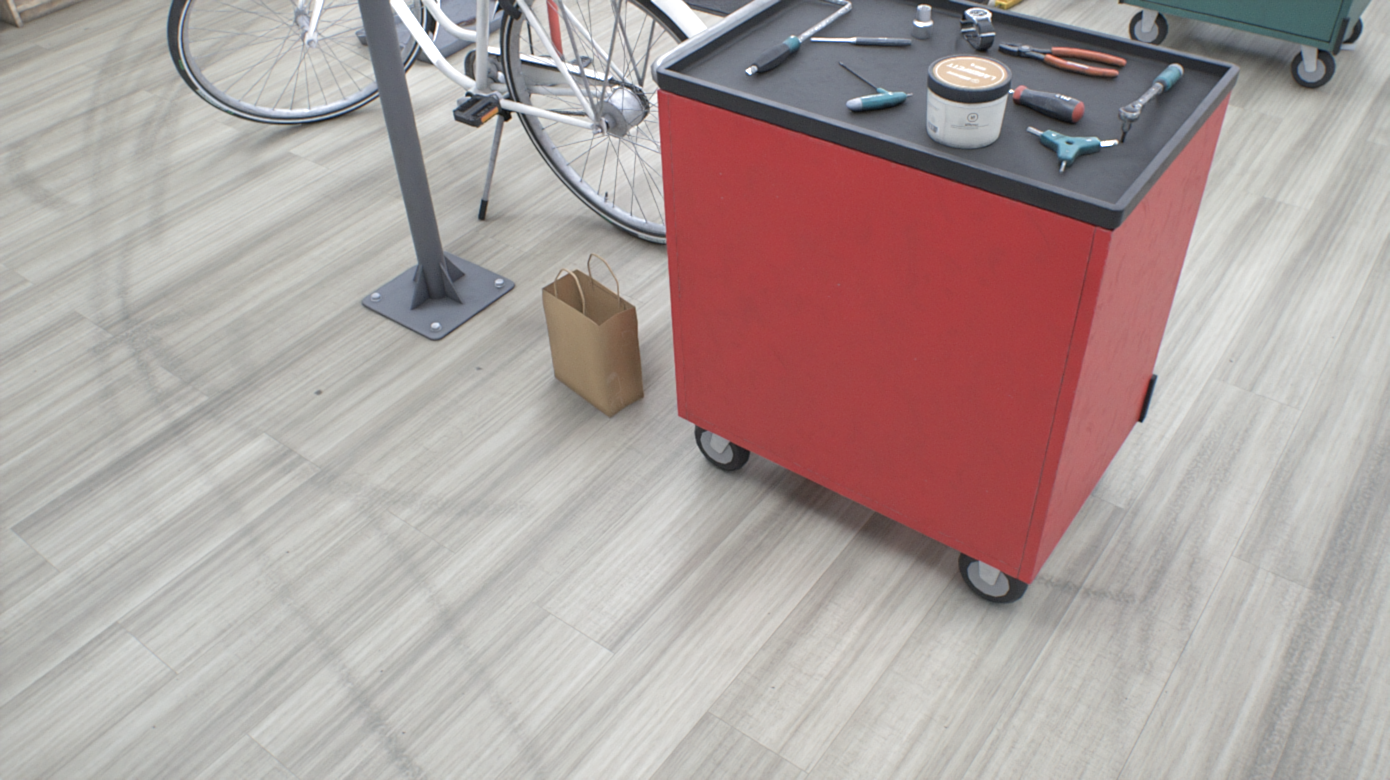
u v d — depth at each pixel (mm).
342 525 2072
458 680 1805
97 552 2041
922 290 1541
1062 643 1814
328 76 3535
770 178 1599
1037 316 1447
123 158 3184
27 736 1748
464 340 2478
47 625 1916
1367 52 3411
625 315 2160
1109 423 1766
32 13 4016
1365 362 2309
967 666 1789
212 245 2813
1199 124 1474
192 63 2934
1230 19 3228
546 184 2972
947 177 1417
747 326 1801
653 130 3175
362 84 3480
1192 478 2079
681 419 2257
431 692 1789
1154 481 2078
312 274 2697
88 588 1976
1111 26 3604
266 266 2731
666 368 2379
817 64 1666
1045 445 1557
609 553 1997
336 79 3515
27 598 1963
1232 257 2609
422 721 1749
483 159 3088
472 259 2718
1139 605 1865
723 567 1963
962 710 1728
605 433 2234
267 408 2330
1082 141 1435
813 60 1677
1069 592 1892
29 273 2753
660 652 1833
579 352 2222
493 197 2933
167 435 2278
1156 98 1550
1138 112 1430
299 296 2630
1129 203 1312
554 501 2098
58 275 2740
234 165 3122
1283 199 2791
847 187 1523
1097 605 1869
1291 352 2342
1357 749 1645
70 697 1802
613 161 3051
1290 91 3228
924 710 1731
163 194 3018
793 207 1602
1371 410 2199
